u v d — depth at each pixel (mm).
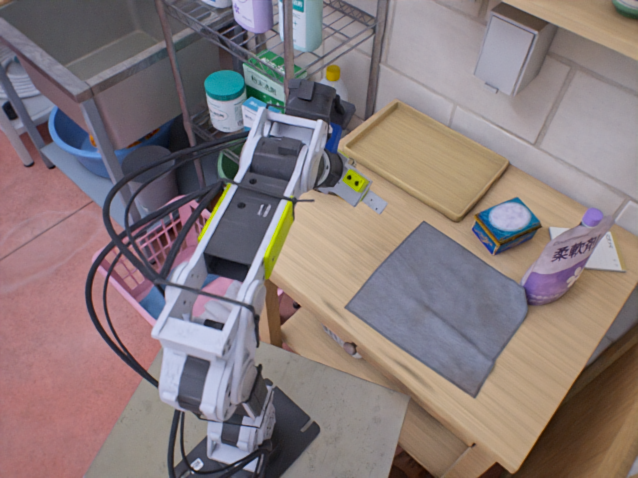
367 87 1342
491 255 1008
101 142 1377
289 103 665
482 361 864
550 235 1036
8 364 1619
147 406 869
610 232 1038
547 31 880
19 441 1486
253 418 660
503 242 971
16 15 1493
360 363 1420
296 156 573
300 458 827
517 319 924
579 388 1282
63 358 1635
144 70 1376
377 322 915
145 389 886
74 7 1604
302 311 1510
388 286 958
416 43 1152
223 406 486
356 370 1408
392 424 862
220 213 530
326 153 719
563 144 1049
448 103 1190
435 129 1207
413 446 1296
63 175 2086
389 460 828
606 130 970
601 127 973
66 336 1679
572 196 1109
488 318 925
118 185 608
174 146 2035
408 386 868
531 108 1051
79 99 1256
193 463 809
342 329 917
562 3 747
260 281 487
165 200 1763
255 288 473
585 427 967
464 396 842
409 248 1010
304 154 577
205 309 1744
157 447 831
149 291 1779
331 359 1425
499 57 925
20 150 2036
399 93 1277
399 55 1206
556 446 1087
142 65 1338
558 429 1195
